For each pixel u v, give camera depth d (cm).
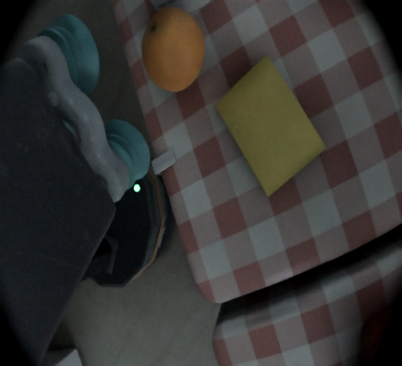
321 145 18.5
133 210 84.1
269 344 21.8
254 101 20.0
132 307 116.0
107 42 118.8
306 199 20.5
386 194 17.9
